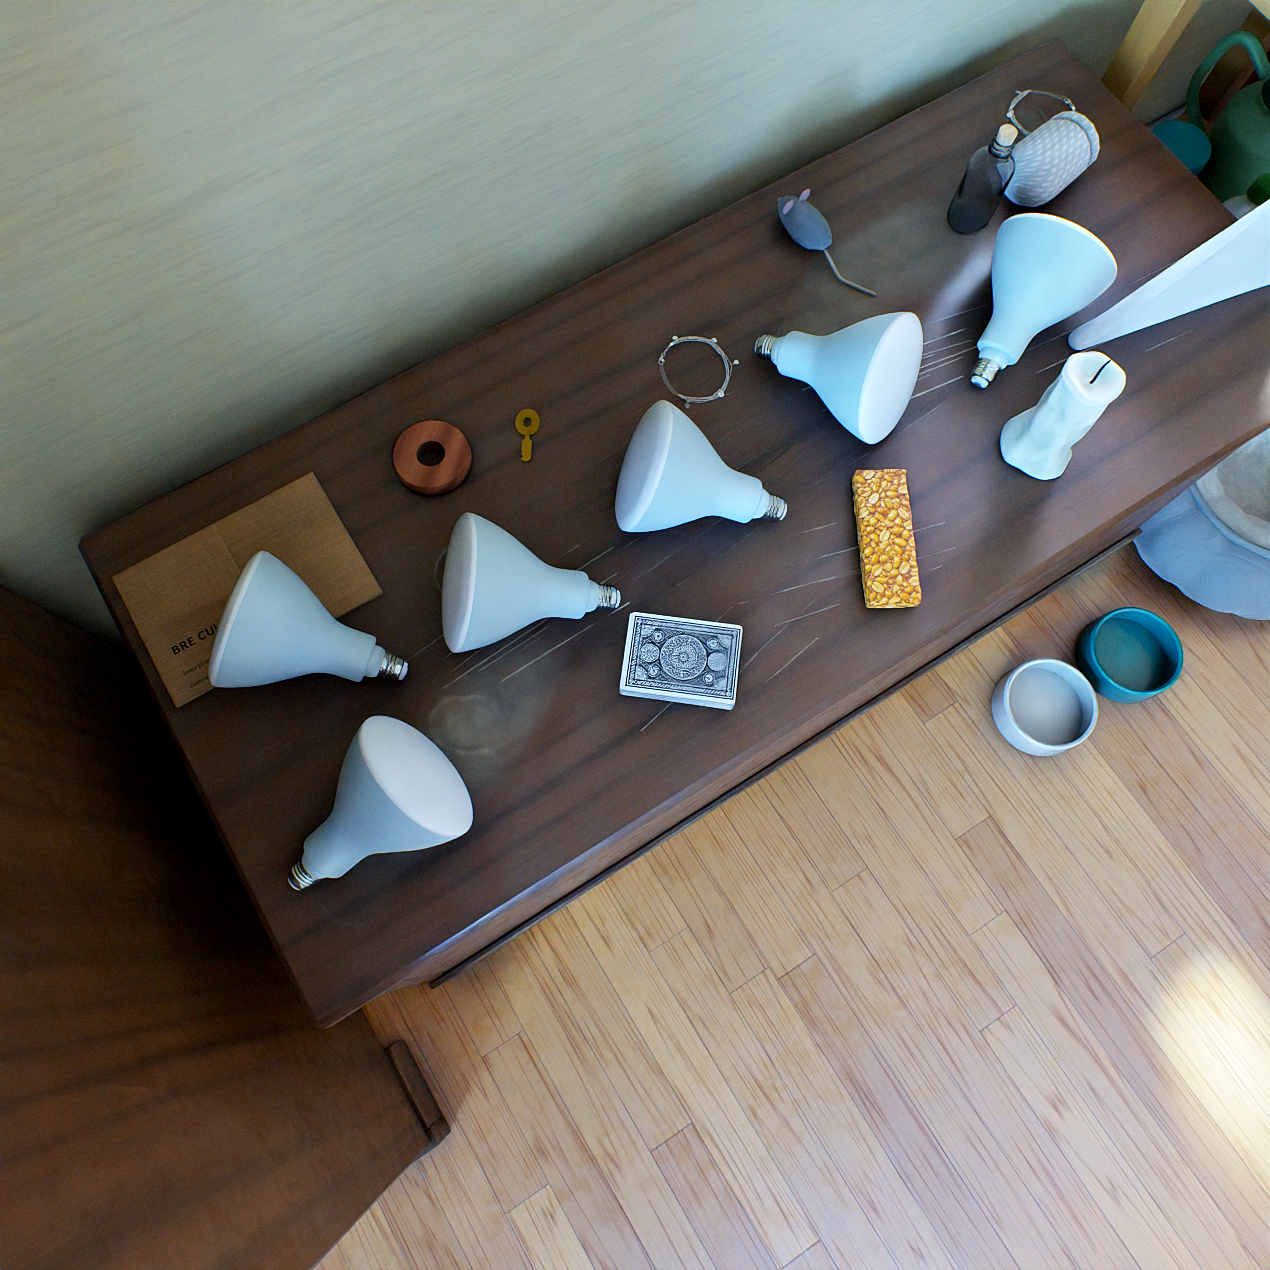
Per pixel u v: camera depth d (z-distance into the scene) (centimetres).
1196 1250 104.0
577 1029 109.9
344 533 76.0
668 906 114.2
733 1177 105.5
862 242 85.8
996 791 119.0
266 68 56.7
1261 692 123.4
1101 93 91.4
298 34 56.0
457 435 77.7
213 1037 67.3
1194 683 123.6
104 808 71.5
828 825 117.4
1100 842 117.2
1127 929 114.2
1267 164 99.3
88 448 74.4
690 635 72.4
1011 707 121.5
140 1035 58.5
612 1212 104.3
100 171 56.3
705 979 111.8
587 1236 103.6
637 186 84.4
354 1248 103.0
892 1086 108.6
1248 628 126.0
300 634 66.6
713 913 114.1
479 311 86.9
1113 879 115.9
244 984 77.5
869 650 74.1
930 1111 107.8
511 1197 104.7
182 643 73.0
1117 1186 105.8
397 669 71.0
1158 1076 109.3
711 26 73.4
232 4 52.5
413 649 73.6
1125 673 123.1
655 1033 109.9
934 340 82.7
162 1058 59.4
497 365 81.4
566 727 71.9
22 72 49.6
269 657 65.6
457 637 66.9
